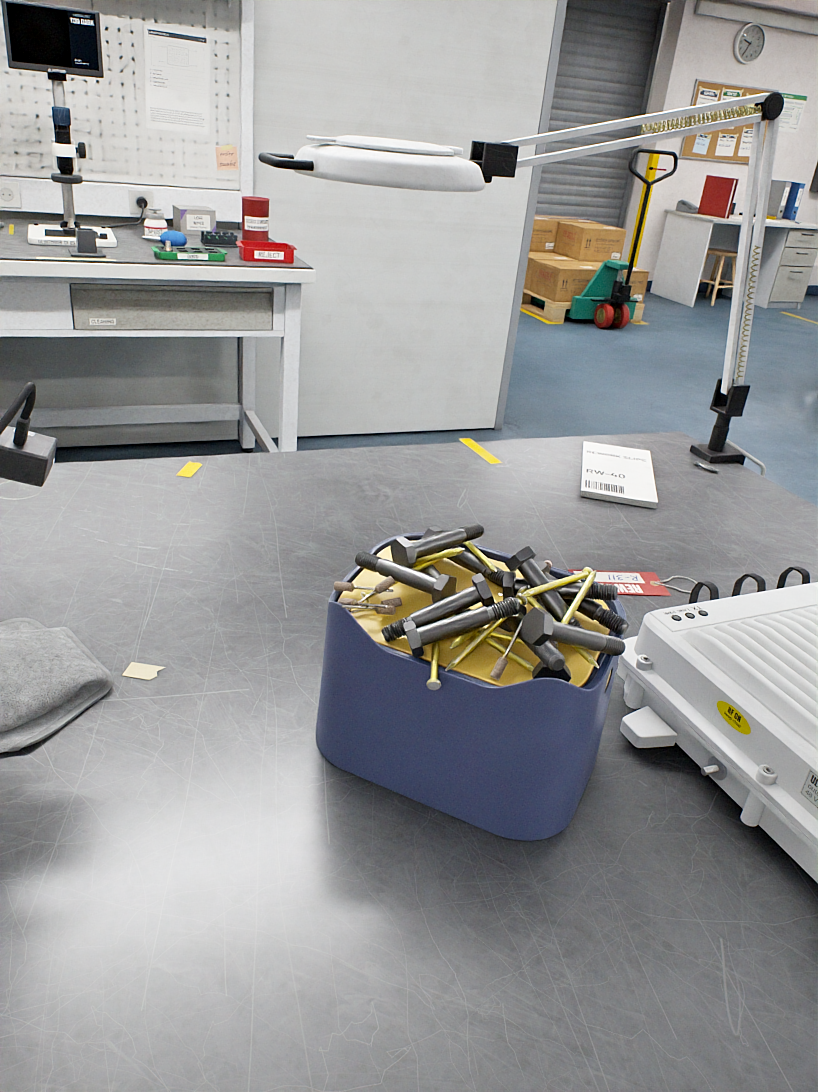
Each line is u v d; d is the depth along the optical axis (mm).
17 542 860
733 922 522
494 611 543
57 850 523
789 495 1182
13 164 2702
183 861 524
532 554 565
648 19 7071
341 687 582
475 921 505
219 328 2480
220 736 629
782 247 7400
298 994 453
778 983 487
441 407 3752
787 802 550
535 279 6371
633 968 487
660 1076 432
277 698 676
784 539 1046
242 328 2504
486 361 3726
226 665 708
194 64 2754
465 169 866
